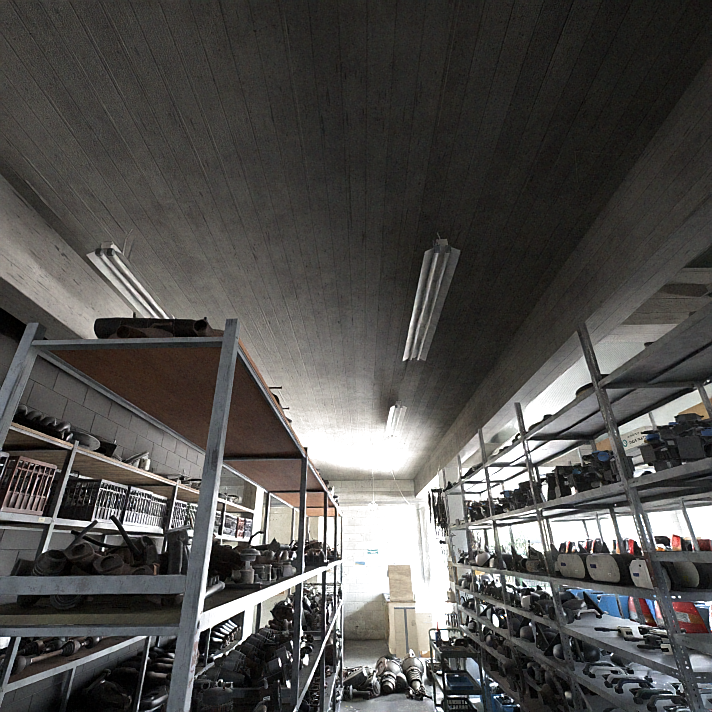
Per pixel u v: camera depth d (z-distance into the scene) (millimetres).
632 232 2139
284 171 2136
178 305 3282
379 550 10702
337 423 6359
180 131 1927
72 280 2650
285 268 2867
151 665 3882
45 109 1825
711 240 1925
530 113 1864
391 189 2249
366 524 10995
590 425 3138
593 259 2498
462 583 5666
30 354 1133
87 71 1683
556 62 1670
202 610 865
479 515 4959
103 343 1133
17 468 2229
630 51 1636
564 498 2741
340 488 11431
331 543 10806
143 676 3403
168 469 5315
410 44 1605
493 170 2143
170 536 1333
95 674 3802
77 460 3002
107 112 1840
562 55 1646
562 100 1812
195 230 2520
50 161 2067
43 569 965
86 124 1891
